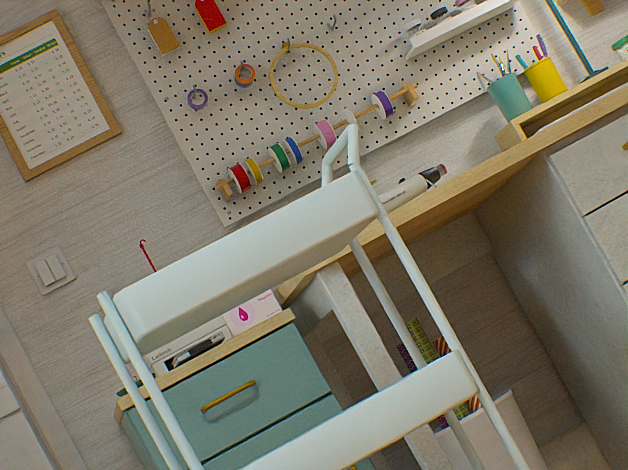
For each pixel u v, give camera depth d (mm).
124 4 3622
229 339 3110
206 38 3633
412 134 3695
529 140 3016
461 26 3641
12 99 3572
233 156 3589
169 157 3607
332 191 2407
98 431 3468
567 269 3231
